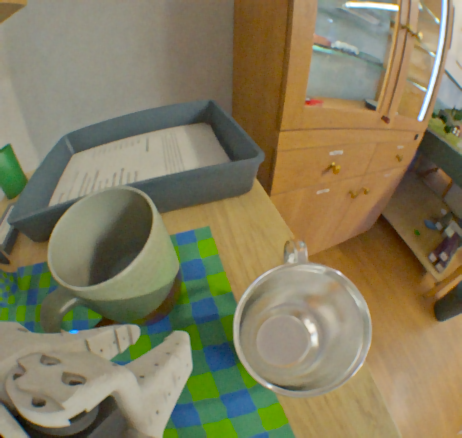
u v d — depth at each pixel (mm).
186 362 62
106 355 62
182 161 286
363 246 1203
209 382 106
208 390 101
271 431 77
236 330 83
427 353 601
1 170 188
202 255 186
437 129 823
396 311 849
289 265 110
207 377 109
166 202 211
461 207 1168
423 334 698
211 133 357
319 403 91
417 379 507
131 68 517
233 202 239
